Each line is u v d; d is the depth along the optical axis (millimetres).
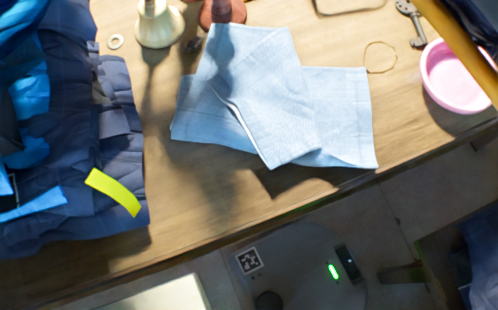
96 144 443
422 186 1268
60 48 384
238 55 582
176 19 592
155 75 580
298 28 599
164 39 588
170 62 586
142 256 493
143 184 492
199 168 530
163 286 480
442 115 544
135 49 597
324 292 1021
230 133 513
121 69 550
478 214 667
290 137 516
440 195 1255
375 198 1261
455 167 1284
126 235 503
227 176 525
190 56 589
